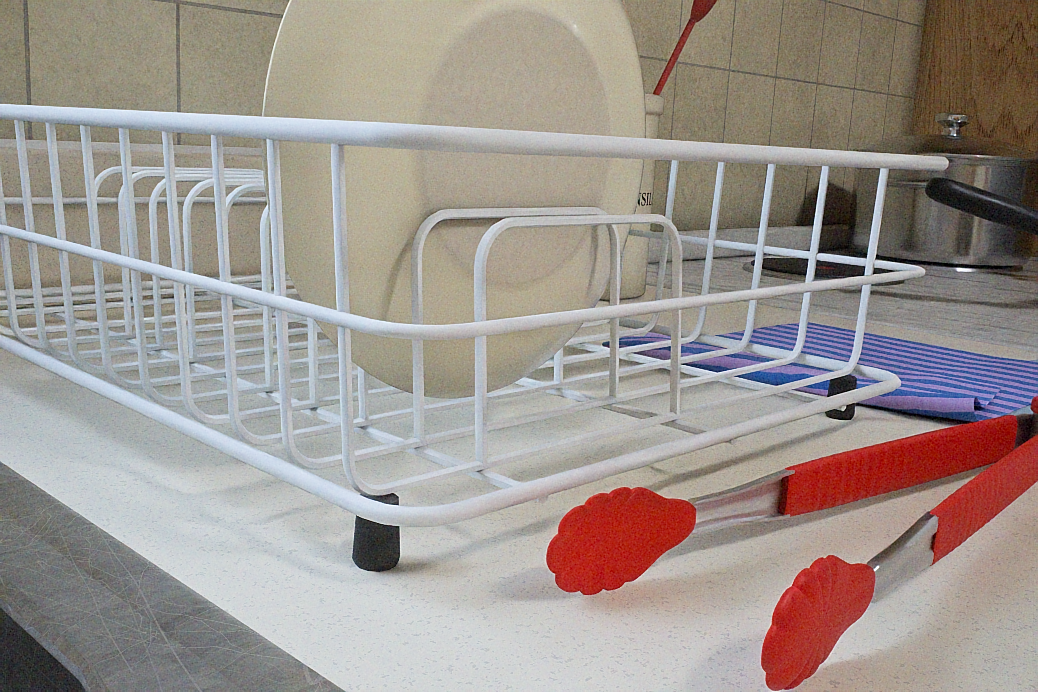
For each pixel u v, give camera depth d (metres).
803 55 1.283
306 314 0.284
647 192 0.831
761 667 0.254
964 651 0.268
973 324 0.796
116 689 0.224
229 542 0.311
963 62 1.468
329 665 0.244
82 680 0.232
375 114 0.326
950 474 0.397
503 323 0.277
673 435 0.453
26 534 0.303
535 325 0.286
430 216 0.341
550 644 0.260
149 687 0.225
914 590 0.304
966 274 1.147
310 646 0.252
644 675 0.247
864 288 0.497
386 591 0.284
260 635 0.249
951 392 0.549
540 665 0.249
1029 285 1.075
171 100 0.712
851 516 0.364
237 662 0.236
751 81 1.211
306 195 0.323
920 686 0.249
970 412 0.487
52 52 0.651
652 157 0.307
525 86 0.364
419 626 0.265
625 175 0.420
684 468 0.407
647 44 1.065
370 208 0.333
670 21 1.085
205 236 0.736
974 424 0.402
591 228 0.406
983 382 0.583
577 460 0.410
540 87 0.370
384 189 0.334
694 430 0.391
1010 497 0.363
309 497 0.353
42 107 0.388
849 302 0.878
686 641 0.265
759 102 1.231
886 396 0.510
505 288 0.377
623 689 0.240
